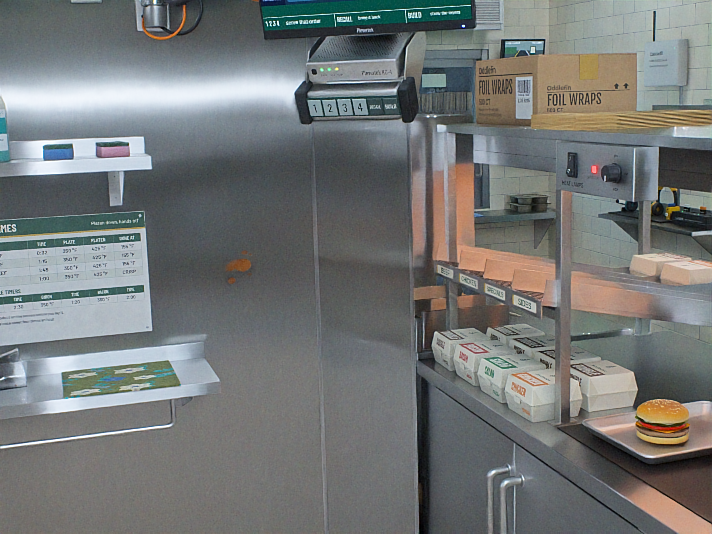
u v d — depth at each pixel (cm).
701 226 445.3
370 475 269.9
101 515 248.6
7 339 234.7
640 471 184.2
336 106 202.8
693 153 172.8
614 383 220.1
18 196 231.0
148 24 226.5
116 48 232.6
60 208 234.3
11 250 231.9
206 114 241.4
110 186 236.4
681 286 253.3
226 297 249.9
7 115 227.5
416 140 265.3
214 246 247.0
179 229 243.7
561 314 207.9
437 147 267.4
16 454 239.8
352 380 264.0
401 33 206.5
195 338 249.1
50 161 217.5
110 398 221.0
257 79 243.9
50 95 229.7
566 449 197.4
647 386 237.2
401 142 258.0
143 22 228.8
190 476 254.2
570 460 191.5
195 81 239.4
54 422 241.5
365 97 199.8
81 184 234.9
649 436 196.4
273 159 248.2
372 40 206.2
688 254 481.9
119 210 238.5
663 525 162.8
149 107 237.0
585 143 185.3
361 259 259.5
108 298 240.5
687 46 468.4
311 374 260.1
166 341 246.9
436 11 197.2
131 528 251.5
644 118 200.0
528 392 213.8
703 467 185.1
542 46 584.5
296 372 258.8
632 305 214.9
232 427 255.7
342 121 252.2
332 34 206.5
